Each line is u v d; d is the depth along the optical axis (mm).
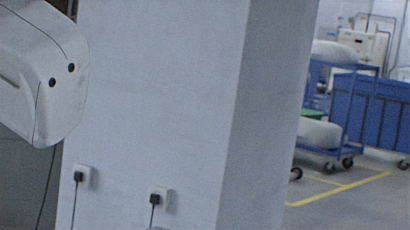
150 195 3165
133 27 3156
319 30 12520
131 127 3236
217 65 2985
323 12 12951
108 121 3292
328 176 6632
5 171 3628
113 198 3340
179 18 3039
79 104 538
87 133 3359
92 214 3413
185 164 3127
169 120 3135
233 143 3040
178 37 3054
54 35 505
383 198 6114
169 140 3149
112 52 3228
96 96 3305
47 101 504
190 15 3012
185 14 3022
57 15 517
